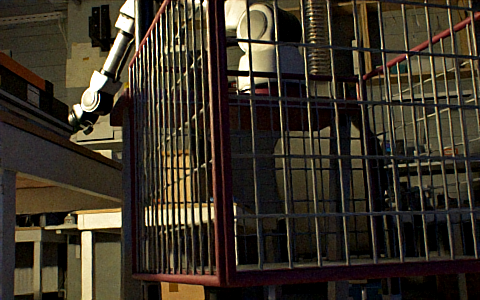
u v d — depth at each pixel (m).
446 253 4.275
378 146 2.793
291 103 1.310
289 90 1.360
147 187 1.015
